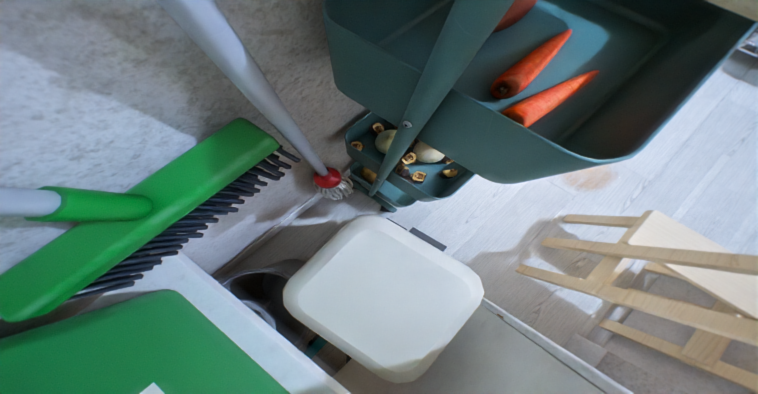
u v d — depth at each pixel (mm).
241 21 147
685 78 153
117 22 109
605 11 261
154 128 166
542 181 845
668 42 242
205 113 186
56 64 106
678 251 465
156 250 212
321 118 334
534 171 156
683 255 453
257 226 574
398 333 314
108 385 164
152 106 152
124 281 213
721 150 881
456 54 93
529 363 267
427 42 249
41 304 154
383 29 229
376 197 745
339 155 560
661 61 210
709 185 843
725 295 518
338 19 178
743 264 380
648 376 530
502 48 247
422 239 376
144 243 178
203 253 461
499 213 813
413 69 139
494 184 842
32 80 105
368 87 189
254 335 277
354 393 448
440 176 456
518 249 781
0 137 114
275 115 167
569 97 231
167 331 230
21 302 151
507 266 766
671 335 619
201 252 448
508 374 273
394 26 238
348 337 312
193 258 445
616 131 159
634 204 823
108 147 155
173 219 178
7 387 134
